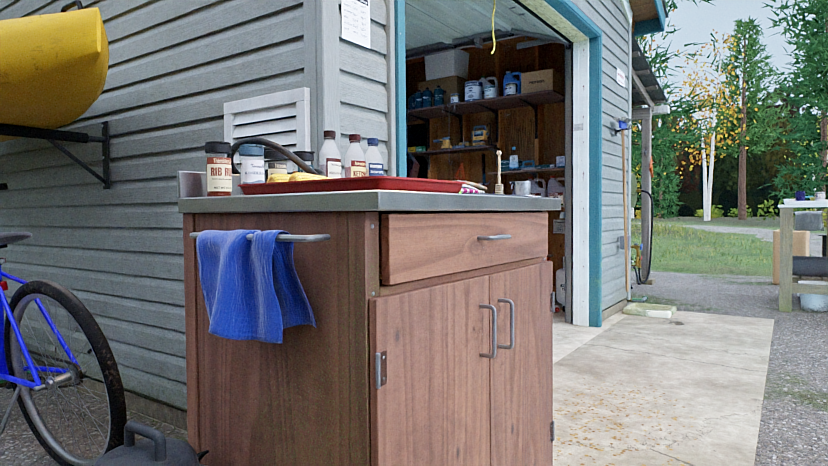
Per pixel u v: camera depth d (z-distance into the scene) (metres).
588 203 4.021
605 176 4.200
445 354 1.090
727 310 4.652
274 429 1.067
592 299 4.034
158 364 2.232
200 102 2.011
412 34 4.468
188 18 2.050
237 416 1.132
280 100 1.719
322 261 0.977
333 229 0.959
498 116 5.357
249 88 1.857
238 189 1.321
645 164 6.348
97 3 2.448
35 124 2.116
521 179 5.391
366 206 0.891
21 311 1.811
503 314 1.310
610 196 4.325
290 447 1.039
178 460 1.017
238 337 0.978
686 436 2.066
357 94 1.787
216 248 1.029
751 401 2.437
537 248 1.482
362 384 0.924
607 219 4.295
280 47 1.770
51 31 1.606
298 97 1.672
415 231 0.997
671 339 3.624
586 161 4.014
